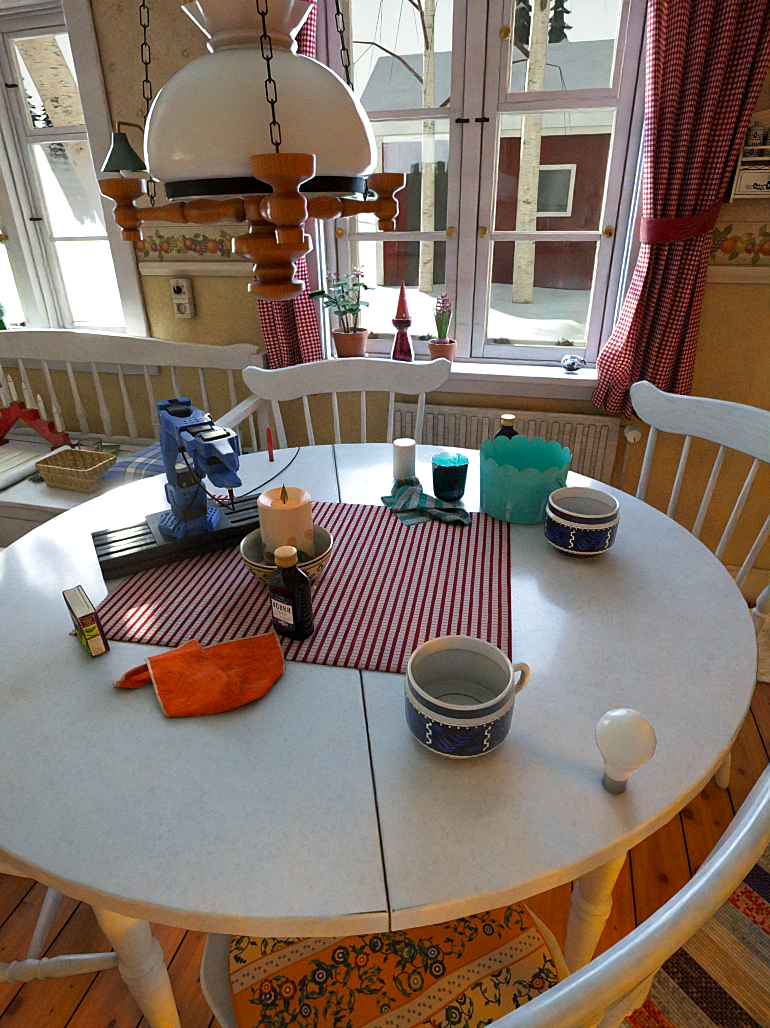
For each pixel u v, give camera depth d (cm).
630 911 123.5
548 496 115.8
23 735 72.4
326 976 73.5
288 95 64.5
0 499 200.2
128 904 54.9
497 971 73.5
